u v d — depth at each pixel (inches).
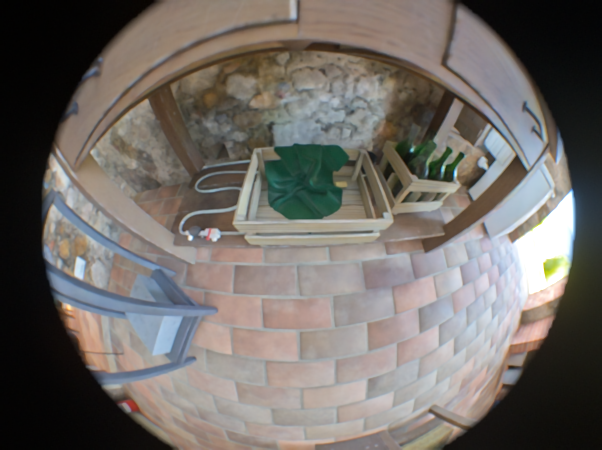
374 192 17.67
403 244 26.89
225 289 22.07
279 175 22.46
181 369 12.19
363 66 14.66
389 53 2.18
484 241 26.75
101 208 5.73
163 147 22.64
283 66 15.07
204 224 20.18
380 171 22.55
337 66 15.11
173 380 9.81
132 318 8.74
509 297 15.01
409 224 21.08
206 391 10.87
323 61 14.47
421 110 19.58
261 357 16.80
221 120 21.67
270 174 21.36
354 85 17.81
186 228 19.69
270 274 23.91
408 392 11.13
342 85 18.06
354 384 14.21
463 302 19.35
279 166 21.99
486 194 11.14
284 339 18.72
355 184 23.84
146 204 30.38
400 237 19.96
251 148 28.74
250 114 21.75
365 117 23.18
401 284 23.15
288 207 20.80
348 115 23.30
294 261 25.17
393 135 26.16
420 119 21.50
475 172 31.29
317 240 17.50
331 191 22.50
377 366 15.73
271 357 16.95
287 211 20.63
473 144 15.62
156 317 10.23
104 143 11.48
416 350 16.20
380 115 22.41
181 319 13.69
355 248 26.52
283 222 13.64
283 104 21.03
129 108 5.36
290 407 11.61
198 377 12.34
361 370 15.63
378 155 31.25
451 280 22.39
